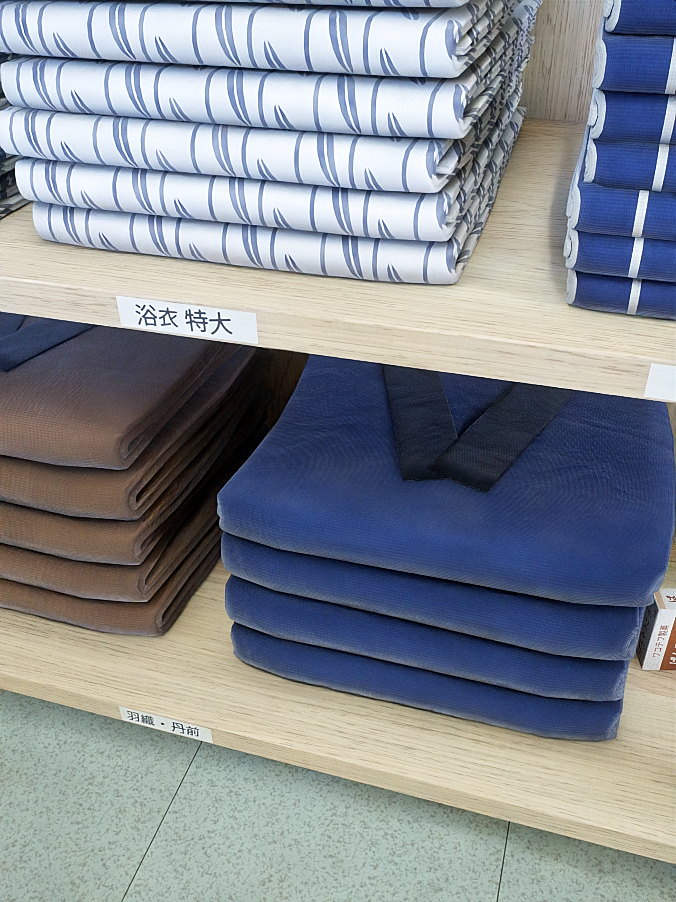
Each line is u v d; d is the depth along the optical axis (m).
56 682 0.755
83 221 0.522
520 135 0.718
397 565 0.629
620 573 0.586
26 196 0.526
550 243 0.534
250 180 0.477
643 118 0.395
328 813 0.792
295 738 0.705
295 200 0.468
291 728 0.712
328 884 0.738
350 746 0.698
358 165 0.443
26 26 0.461
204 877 0.745
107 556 0.720
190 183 0.484
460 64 0.416
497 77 0.513
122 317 0.498
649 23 0.372
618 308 0.449
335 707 0.729
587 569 0.587
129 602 0.772
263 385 1.016
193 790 0.813
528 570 0.598
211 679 0.755
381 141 0.444
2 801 0.807
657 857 0.639
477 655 0.662
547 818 0.652
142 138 0.474
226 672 0.761
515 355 0.439
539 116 0.758
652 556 0.593
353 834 0.775
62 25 0.454
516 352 0.438
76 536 0.713
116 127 0.479
